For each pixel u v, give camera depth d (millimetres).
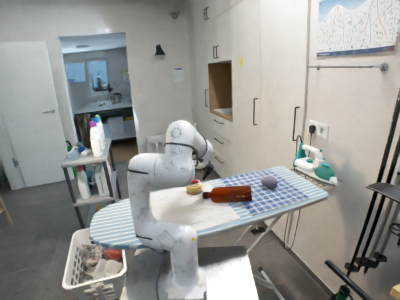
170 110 3722
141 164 525
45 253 1720
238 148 2284
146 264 797
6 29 2603
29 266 1584
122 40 6386
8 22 2587
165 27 3260
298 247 1549
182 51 3467
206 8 2378
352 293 1100
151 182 531
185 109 3799
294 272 1479
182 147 512
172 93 3641
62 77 3015
